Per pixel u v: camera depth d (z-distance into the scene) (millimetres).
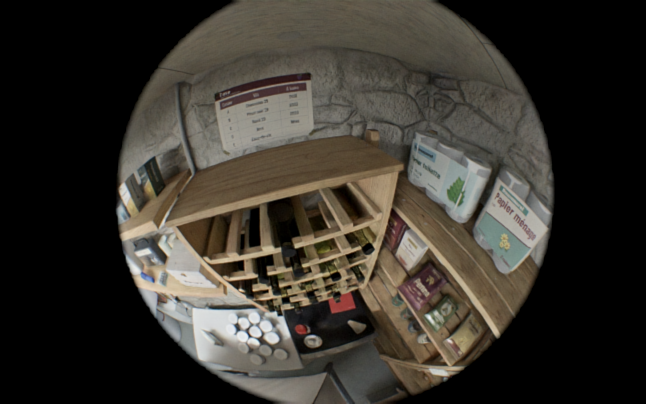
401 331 528
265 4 62
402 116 560
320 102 434
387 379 598
